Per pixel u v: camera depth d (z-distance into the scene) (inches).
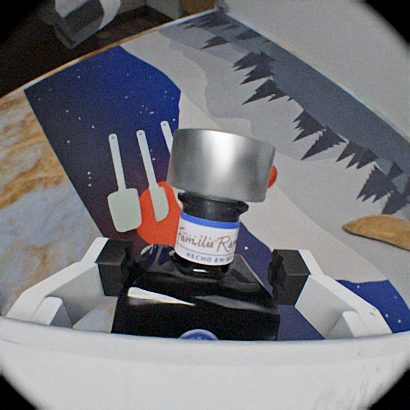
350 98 24.57
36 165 19.85
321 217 18.30
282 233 17.66
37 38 35.52
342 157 20.91
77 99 23.40
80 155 20.31
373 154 21.23
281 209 18.51
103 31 84.34
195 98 23.59
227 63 26.31
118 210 17.56
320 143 21.52
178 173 3.07
